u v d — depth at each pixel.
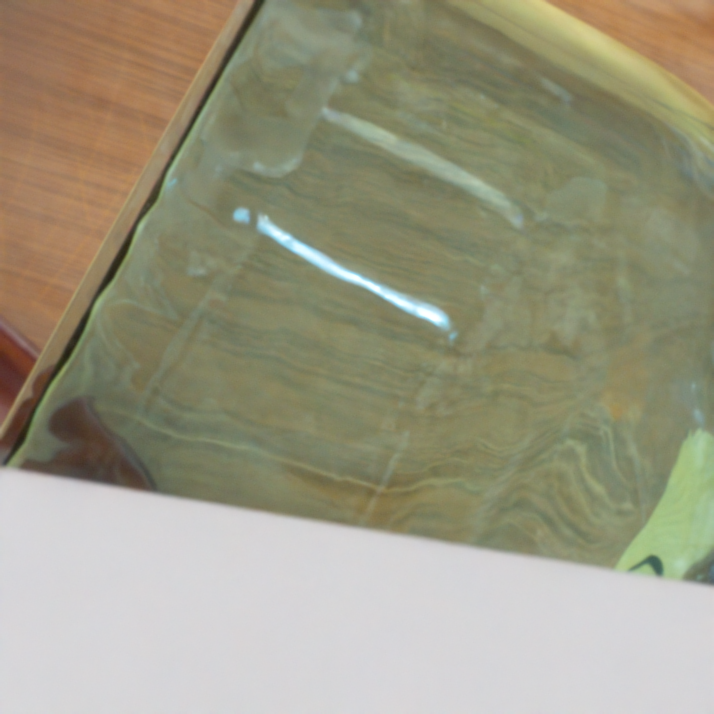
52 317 0.423
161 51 0.439
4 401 0.387
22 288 0.422
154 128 0.436
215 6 0.444
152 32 0.438
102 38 0.434
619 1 0.481
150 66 0.437
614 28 0.480
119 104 0.434
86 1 0.434
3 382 0.384
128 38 0.436
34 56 0.428
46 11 0.430
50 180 0.427
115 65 0.435
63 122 0.429
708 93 0.487
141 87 0.436
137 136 0.435
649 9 0.484
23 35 0.428
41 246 0.424
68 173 0.428
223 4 0.445
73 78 0.431
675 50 0.485
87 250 0.428
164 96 0.438
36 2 0.430
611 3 0.481
